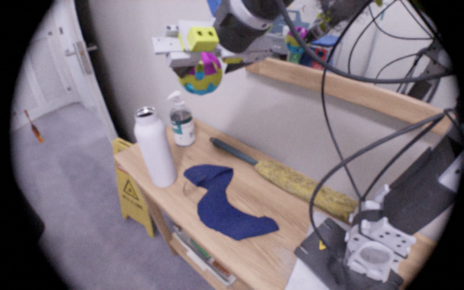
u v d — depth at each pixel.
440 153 0.186
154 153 0.462
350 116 0.443
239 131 0.719
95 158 1.744
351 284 0.313
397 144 0.400
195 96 0.791
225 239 0.431
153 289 0.959
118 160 0.620
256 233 0.427
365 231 0.257
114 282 0.964
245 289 0.824
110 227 1.228
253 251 0.410
